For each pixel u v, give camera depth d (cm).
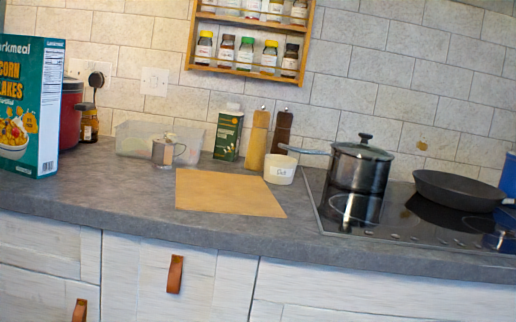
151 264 78.4
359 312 79.5
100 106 129.6
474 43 120.4
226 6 115.0
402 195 110.9
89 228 77.2
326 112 127.4
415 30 120.5
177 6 121.8
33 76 76.4
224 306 79.8
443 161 129.4
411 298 78.1
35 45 75.1
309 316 79.7
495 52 120.6
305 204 93.1
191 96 127.9
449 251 76.6
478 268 72.0
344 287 77.9
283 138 119.2
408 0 118.6
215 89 127.1
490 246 80.3
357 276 77.3
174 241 72.8
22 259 79.6
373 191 108.3
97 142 120.5
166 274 79.7
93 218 72.5
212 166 113.5
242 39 119.2
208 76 126.3
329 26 121.5
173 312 81.7
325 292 78.3
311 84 125.7
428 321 79.2
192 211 78.6
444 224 90.9
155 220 72.1
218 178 101.5
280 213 83.7
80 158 101.4
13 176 80.5
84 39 124.9
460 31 119.8
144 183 90.4
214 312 80.2
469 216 100.0
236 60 124.9
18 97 78.5
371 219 87.5
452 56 121.7
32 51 75.5
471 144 127.7
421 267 72.3
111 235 77.3
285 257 72.7
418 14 119.4
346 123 127.9
